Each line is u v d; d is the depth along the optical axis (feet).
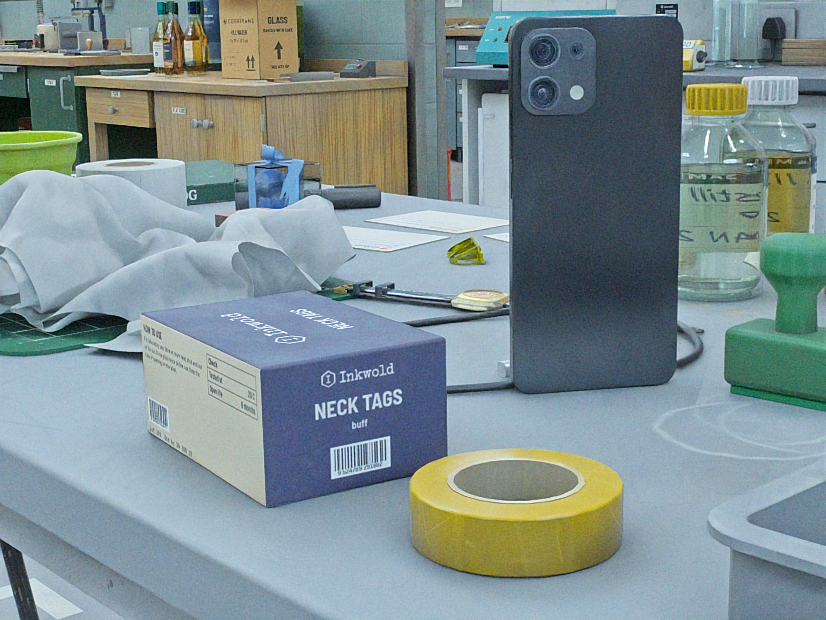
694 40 8.931
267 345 1.623
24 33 25.864
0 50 23.632
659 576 1.352
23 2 25.701
